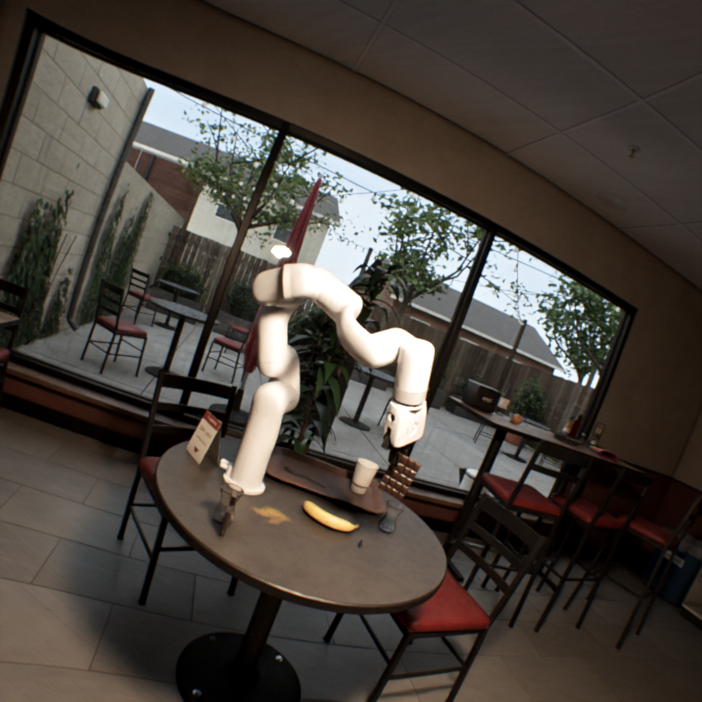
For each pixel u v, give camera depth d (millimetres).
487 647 2047
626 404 3719
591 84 1884
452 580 1725
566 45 1713
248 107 2540
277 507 1209
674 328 3729
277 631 1687
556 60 1830
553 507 2266
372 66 2501
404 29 2035
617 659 2268
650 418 3845
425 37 2041
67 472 2139
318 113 2635
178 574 1787
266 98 2539
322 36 2339
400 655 1354
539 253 3226
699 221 2625
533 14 1619
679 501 3934
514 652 2065
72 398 2567
